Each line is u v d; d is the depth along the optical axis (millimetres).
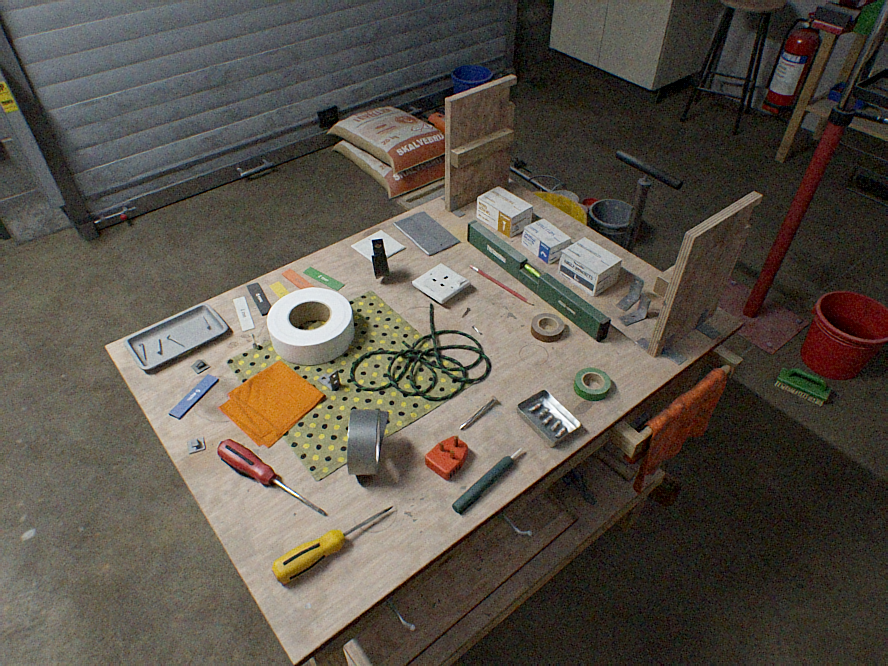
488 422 1086
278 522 955
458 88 3479
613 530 1811
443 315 1273
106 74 2517
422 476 1011
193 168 2941
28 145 2306
